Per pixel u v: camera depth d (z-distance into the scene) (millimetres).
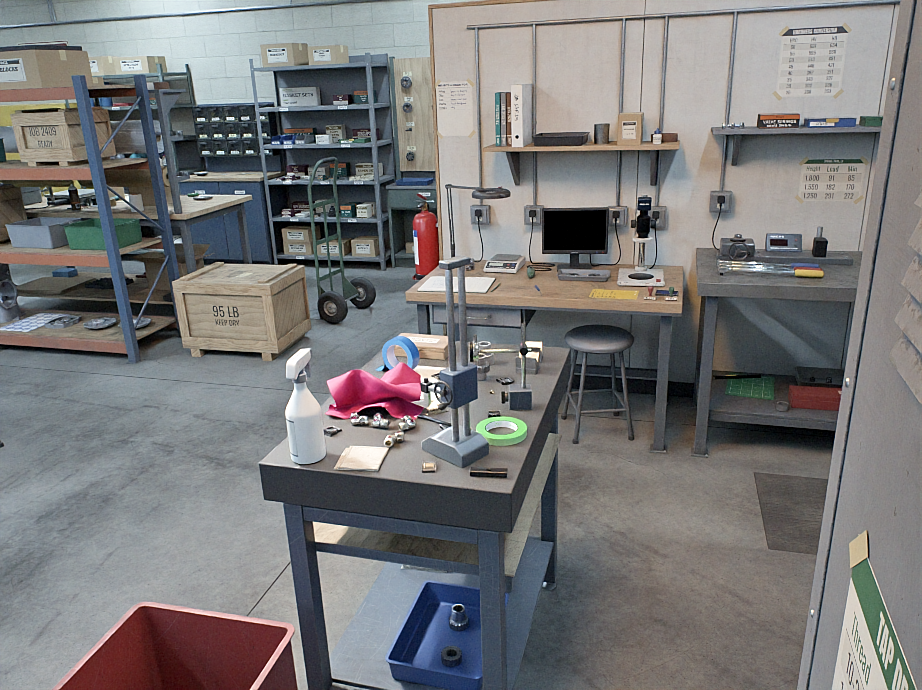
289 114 7407
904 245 463
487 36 3799
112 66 7513
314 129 7300
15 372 4939
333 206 7254
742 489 3222
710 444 3618
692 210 3802
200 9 7329
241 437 3891
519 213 4062
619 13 3592
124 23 7610
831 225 3642
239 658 1837
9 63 4595
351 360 4905
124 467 3630
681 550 2831
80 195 5897
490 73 3856
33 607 2663
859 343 549
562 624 2475
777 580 2644
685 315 3993
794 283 3137
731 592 2593
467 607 2261
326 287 6687
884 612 454
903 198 471
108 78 7344
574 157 3879
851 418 567
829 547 609
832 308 3770
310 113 7342
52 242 5064
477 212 4034
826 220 3641
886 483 469
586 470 3428
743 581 2646
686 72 3596
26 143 4818
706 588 2618
